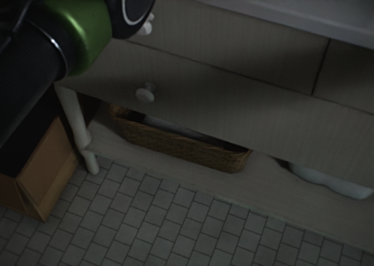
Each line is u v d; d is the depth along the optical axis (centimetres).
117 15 43.2
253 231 137.1
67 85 103.7
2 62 36.6
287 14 62.6
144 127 119.4
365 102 73.8
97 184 145.3
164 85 90.2
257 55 74.5
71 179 146.2
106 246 135.5
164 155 130.2
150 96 89.6
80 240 136.5
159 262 133.0
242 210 140.4
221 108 89.2
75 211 141.0
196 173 127.3
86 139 130.2
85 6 39.9
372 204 122.2
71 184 145.4
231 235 136.6
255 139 93.1
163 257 133.7
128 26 46.1
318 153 89.0
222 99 86.9
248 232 137.0
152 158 129.7
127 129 124.5
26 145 144.0
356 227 119.2
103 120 136.1
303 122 83.4
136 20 46.7
